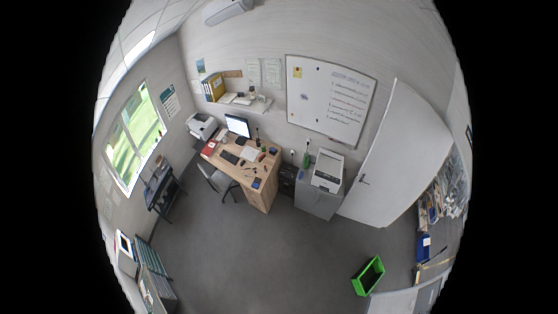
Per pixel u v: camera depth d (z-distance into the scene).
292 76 1.293
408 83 0.648
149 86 1.243
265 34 1.108
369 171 1.233
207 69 1.756
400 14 0.334
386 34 0.561
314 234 1.940
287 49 1.134
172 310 0.613
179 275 1.307
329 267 1.587
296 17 0.885
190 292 1.179
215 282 1.432
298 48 1.082
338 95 1.176
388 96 0.873
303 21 0.887
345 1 0.596
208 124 2.222
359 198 1.575
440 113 0.423
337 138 1.490
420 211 1.442
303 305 1.275
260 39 1.164
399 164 0.945
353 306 1.085
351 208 1.801
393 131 0.830
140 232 1.160
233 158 1.959
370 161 1.155
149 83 1.220
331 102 1.263
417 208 1.671
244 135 2.040
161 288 0.664
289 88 1.402
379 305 0.731
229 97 1.721
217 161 1.962
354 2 0.559
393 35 0.517
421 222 1.287
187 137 2.656
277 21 0.973
